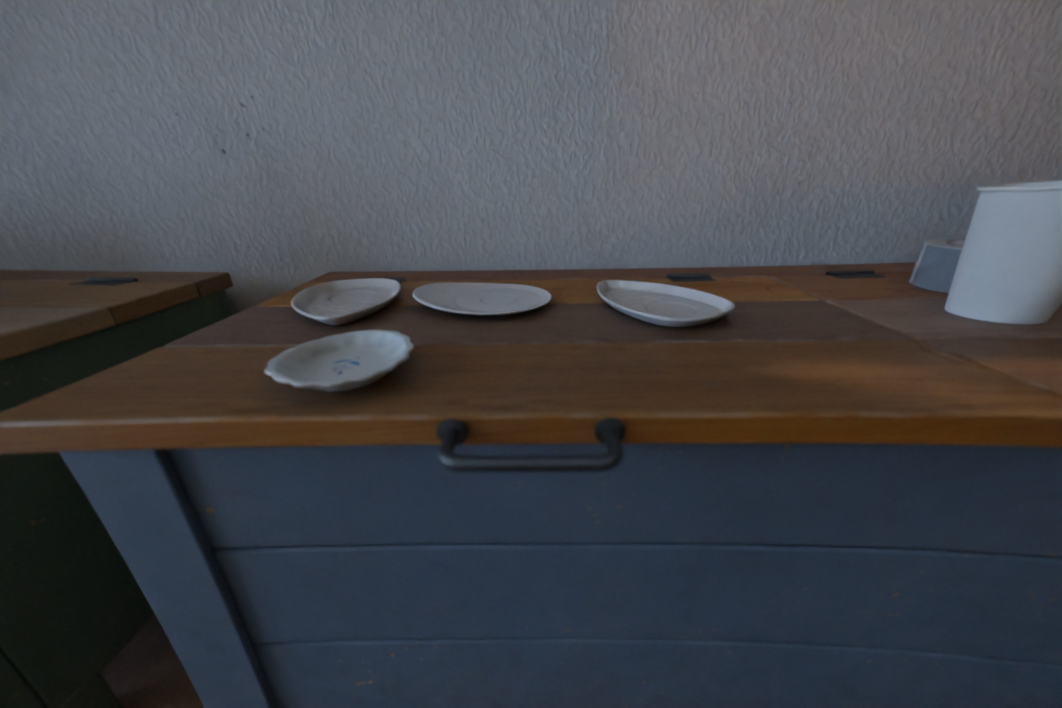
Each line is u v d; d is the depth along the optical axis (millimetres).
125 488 307
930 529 325
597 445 298
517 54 557
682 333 379
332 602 370
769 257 663
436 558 347
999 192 368
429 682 417
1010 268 372
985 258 383
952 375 295
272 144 606
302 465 308
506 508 324
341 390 287
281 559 348
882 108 581
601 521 328
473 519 329
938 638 375
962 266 403
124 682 558
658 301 458
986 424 252
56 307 478
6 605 419
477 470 226
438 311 453
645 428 257
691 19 542
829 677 402
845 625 373
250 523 332
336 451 302
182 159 617
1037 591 348
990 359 318
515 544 343
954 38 553
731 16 540
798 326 391
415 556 346
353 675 412
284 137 602
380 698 428
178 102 588
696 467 305
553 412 256
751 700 421
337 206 639
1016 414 251
